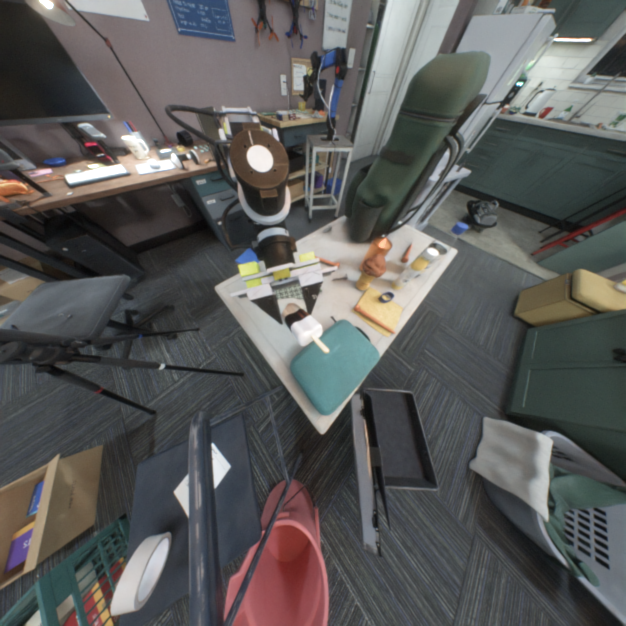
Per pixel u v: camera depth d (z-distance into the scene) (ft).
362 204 1.716
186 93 3.710
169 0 2.906
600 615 2.039
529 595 2.091
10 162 2.039
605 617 2.033
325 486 2.529
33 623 1.621
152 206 4.598
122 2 2.662
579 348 2.947
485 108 4.453
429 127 1.219
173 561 1.255
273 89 4.729
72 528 2.034
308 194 6.878
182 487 1.467
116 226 4.363
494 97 4.269
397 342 3.922
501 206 8.305
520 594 2.092
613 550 1.944
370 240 2.254
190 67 3.519
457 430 3.018
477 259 5.876
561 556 1.770
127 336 2.003
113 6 2.637
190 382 3.216
